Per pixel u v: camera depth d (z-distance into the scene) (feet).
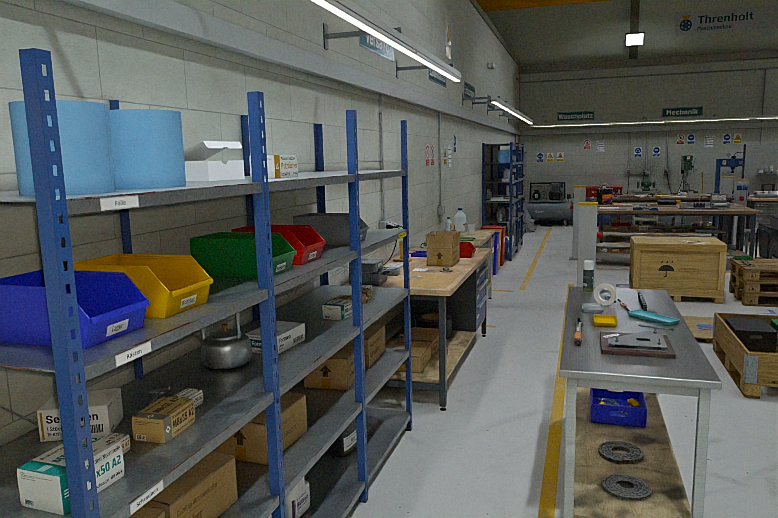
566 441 8.487
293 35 11.828
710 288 23.820
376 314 10.847
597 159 50.801
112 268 5.889
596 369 8.252
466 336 17.796
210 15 8.879
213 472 6.917
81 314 4.827
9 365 4.528
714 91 47.530
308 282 12.763
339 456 11.377
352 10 10.170
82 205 4.416
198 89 8.975
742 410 13.939
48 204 4.151
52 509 4.821
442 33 23.941
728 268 30.873
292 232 9.293
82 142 4.813
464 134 28.836
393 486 11.042
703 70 47.525
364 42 15.576
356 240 9.816
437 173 23.733
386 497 10.688
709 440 12.527
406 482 11.168
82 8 6.880
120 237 7.537
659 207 32.527
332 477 10.629
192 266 6.419
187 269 6.443
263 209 6.911
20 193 4.858
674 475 9.756
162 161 5.748
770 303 23.330
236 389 7.371
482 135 33.896
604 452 10.407
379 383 11.113
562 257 35.324
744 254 30.435
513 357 17.969
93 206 4.515
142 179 5.681
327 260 8.953
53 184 4.158
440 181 23.955
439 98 23.734
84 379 4.462
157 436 5.984
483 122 32.870
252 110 6.759
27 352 4.836
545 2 45.224
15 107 4.697
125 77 7.549
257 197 6.910
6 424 6.098
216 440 6.133
